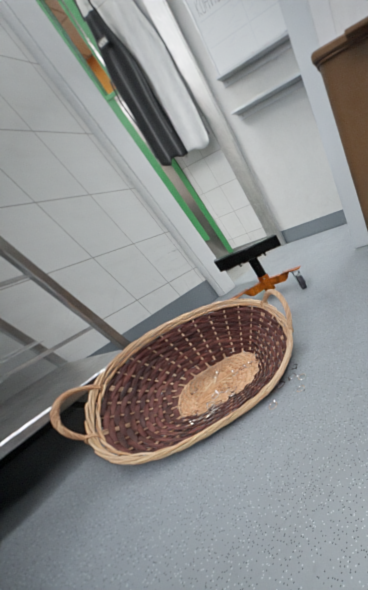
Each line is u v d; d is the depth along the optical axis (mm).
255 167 1968
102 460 580
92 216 979
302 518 334
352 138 612
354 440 405
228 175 2030
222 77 1598
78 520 458
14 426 521
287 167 1941
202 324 723
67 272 889
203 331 728
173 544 363
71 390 537
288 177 1987
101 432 520
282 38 1451
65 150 928
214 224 2315
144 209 1171
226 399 607
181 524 385
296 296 1065
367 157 635
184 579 321
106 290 991
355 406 463
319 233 2232
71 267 901
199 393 664
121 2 1458
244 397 565
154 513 417
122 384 626
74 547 414
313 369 599
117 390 609
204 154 1949
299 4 812
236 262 988
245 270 1947
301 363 637
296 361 652
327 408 482
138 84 1650
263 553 316
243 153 1913
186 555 345
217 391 637
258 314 719
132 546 382
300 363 639
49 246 855
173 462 499
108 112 1040
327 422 454
